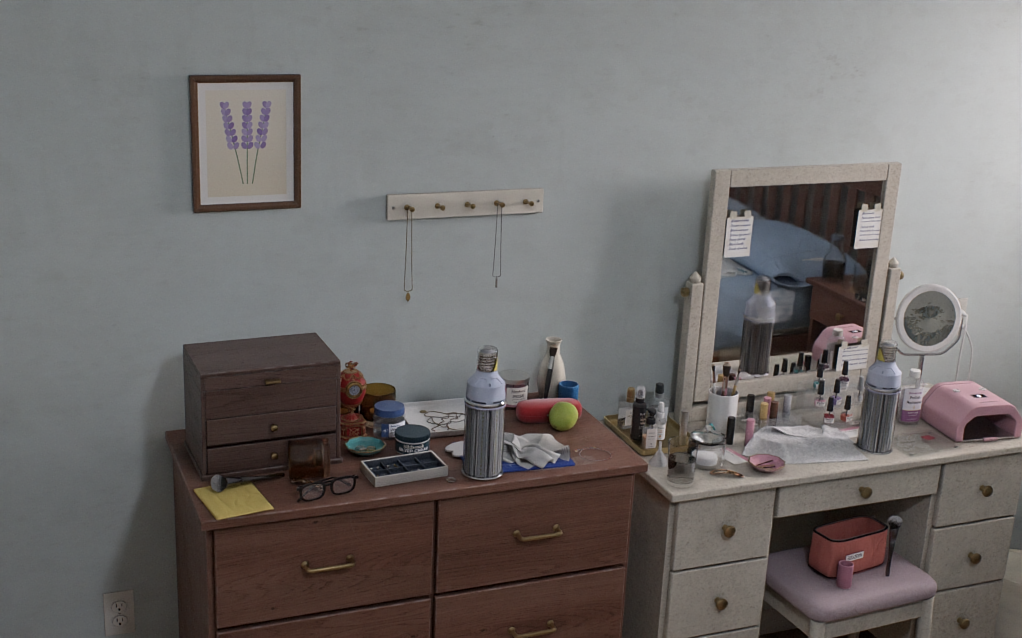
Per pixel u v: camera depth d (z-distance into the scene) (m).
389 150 3.077
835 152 3.548
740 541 3.238
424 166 3.122
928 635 3.460
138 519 3.123
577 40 3.170
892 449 3.415
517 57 3.126
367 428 3.133
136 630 3.209
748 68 3.369
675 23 3.253
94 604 3.147
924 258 3.775
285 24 2.899
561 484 2.964
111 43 2.776
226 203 2.964
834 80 3.477
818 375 3.587
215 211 2.955
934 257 3.788
